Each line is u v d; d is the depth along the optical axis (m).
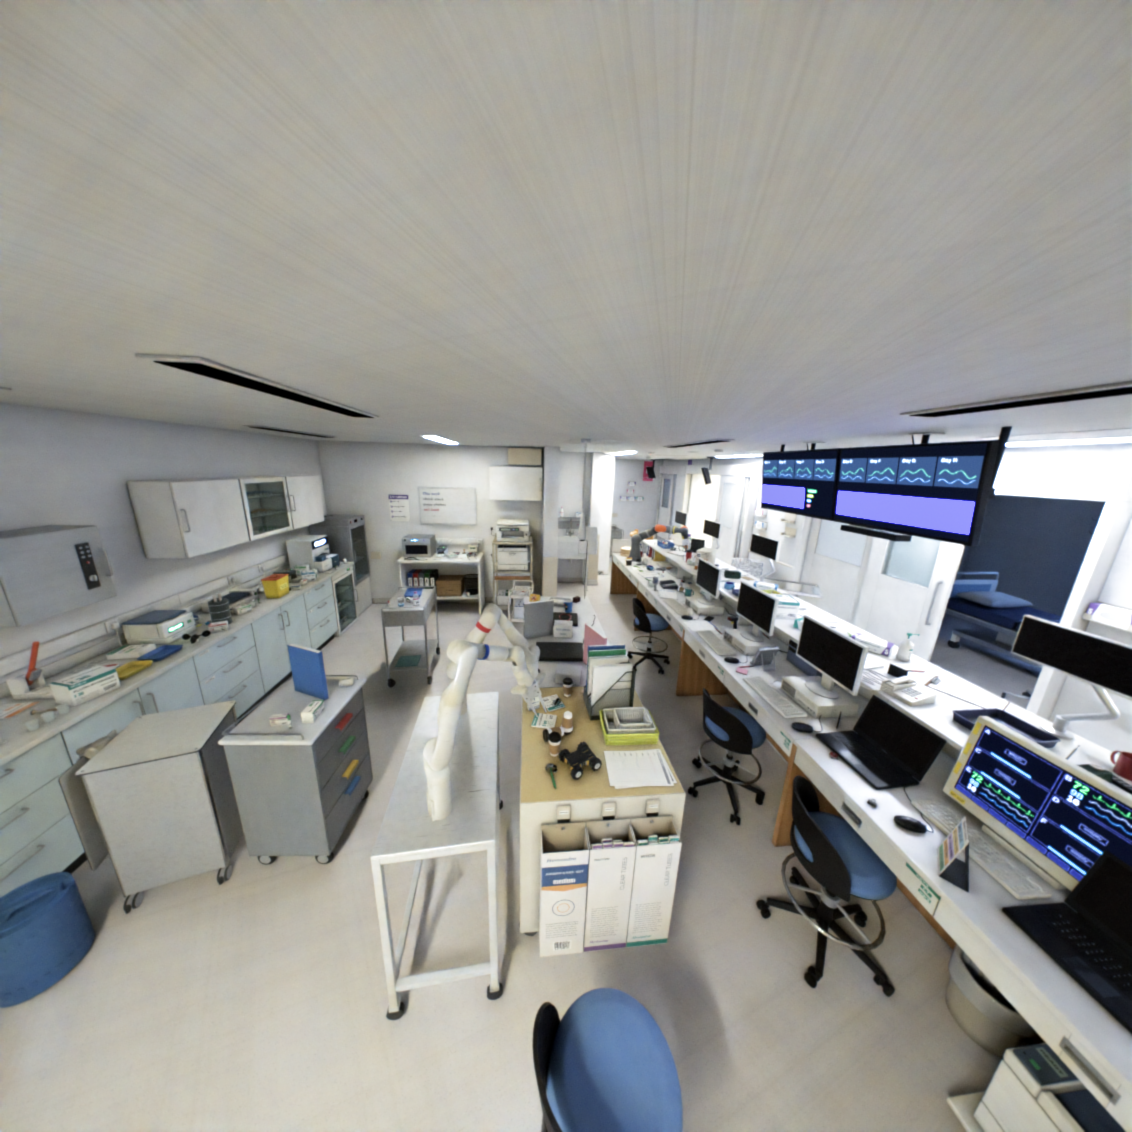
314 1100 1.349
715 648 3.157
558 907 1.583
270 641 3.555
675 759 2.985
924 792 1.800
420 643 4.331
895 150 0.311
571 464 6.898
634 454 7.321
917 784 1.838
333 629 4.719
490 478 5.396
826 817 1.873
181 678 2.638
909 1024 1.579
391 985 1.492
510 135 0.308
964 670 4.496
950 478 2.066
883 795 1.776
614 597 6.671
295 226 0.437
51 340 0.914
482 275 0.538
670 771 1.747
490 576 6.141
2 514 2.148
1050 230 0.405
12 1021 1.515
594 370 1.048
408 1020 1.549
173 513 2.887
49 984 1.604
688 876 2.129
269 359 1.032
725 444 3.822
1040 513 5.563
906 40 0.232
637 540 6.001
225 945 1.770
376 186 0.369
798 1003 1.632
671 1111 1.006
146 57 0.255
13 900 1.610
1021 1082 1.179
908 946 1.841
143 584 2.941
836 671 2.325
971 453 1.956
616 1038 1.127
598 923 1.633
